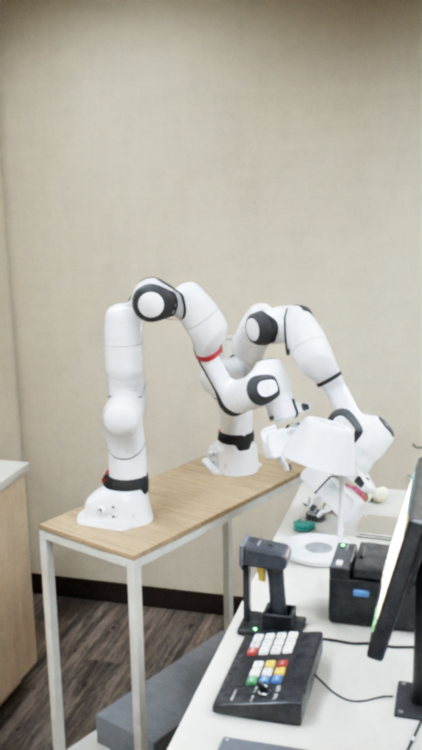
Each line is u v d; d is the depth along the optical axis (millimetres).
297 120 3393
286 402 2588
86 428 3940
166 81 3495
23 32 3606
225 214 3552
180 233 3620
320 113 3365
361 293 3477
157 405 3822
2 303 3819
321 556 2329
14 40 3624
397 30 3226
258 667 1781
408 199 3349
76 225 3734
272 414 2600
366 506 2708
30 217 3782
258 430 3723
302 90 3363
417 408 3521
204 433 3792
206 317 2470
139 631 2460
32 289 3857
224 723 1666
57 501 4066
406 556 1478
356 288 3478
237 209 3534
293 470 3046
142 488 2591
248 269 3577
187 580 3977
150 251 3672
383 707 1705
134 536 2525
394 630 1986
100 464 3962
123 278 3731
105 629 3866
